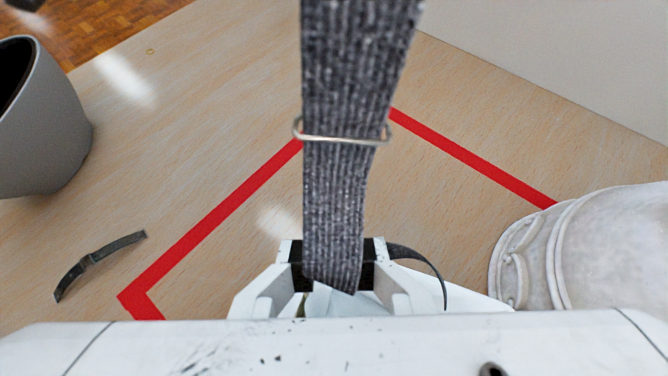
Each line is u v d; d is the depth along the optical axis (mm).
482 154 527
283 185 504
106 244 459
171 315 407
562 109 575
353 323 79
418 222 467
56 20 1947
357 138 65
